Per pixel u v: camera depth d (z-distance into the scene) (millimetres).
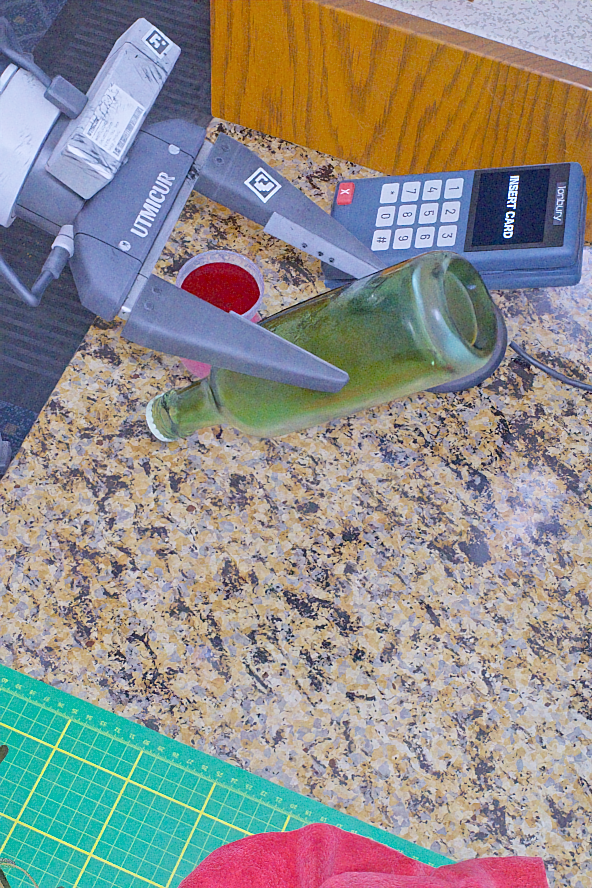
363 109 1055
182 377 1003
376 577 930
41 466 961
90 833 833
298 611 915
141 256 675
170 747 862
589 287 1061
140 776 852
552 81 961
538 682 898
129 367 1005
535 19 986
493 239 885
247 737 871
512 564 940
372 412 995
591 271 1069
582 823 853
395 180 940
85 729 865
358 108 1056
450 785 862
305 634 907
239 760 863
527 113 995
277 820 842
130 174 692
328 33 1004
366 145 1086
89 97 635
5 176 660
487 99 998
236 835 837
